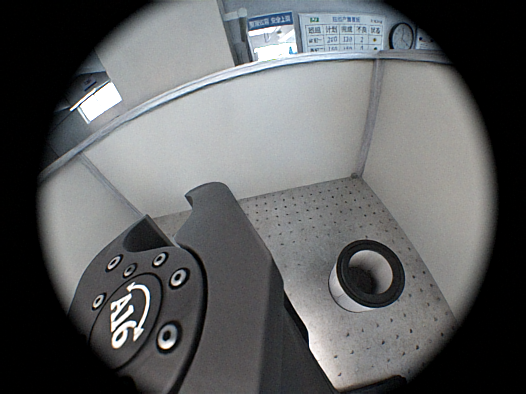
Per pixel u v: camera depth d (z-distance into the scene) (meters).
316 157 0.721
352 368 0.289
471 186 0.239
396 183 0.534
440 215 0.348
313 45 0.881
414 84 0.321
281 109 0.547
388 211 0.615
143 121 0.503
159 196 0.799
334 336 0.362
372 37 0.814
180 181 0.743
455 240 0.298
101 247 0.582
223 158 0.679
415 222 0.459
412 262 0.441
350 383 0.262
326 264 0.528
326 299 0.444
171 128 0.546
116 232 0.691
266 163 0.723
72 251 0.434
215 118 0.546
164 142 0.583
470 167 0.234
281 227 0.687
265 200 0.830
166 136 0.566
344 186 0.783
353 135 0.644
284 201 0.796
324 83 0.482
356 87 0.490
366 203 0.675
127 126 0.501
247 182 0.795
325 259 0.545
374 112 0.540
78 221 0.490
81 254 0.472
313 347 0.354
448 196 0.312
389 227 0.562
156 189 0.760
